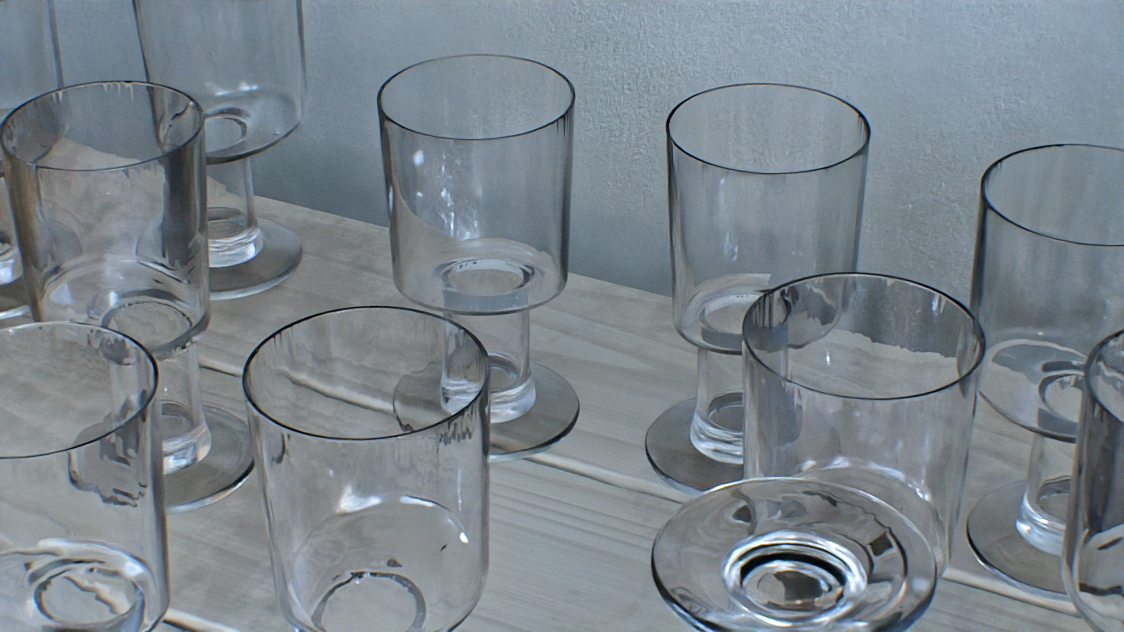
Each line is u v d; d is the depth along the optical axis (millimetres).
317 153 1362
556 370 874
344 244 963
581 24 1228
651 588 754
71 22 1402
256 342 893
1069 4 1089
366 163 1347
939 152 1162
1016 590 754
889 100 1161
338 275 940
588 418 844
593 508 794
